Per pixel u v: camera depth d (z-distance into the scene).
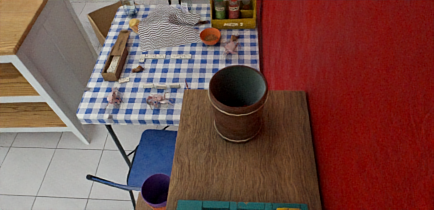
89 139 2.019
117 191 1.822
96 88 1.344
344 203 0.300
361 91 0.263
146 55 1.445
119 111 1.262
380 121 0.226
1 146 2.048
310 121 0.453
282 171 0.396
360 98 0.265
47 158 1.976
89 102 1.298
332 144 0.343
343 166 0.305
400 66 0.198
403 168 0.192
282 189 0.382
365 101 0.254
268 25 1.154
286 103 0.462
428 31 0.168
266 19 1.245
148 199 0.738
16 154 2.003
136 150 1.494
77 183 1.862
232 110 0.348
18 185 1.869
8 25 1.389
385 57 0.219
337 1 0.331
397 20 0.202
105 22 2.554
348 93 0.295
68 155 1.983
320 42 0.401
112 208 1.761
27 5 1.479
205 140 0.429
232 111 0.350
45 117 1.859
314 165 0.399
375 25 0.236
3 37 1.337
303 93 0.472
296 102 0.462
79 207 1.771
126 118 1.241
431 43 0.165
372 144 0.239
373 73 0.239
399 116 0.199
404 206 0.190
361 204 0.258
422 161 0.172
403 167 0.193
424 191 0.170
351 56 0.288
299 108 0.455
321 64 0.395
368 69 0.249
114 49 1.425
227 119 0.370
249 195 0.379
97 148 2.006
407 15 0.190
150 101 1.237
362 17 0.262
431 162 0.164
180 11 1.631
